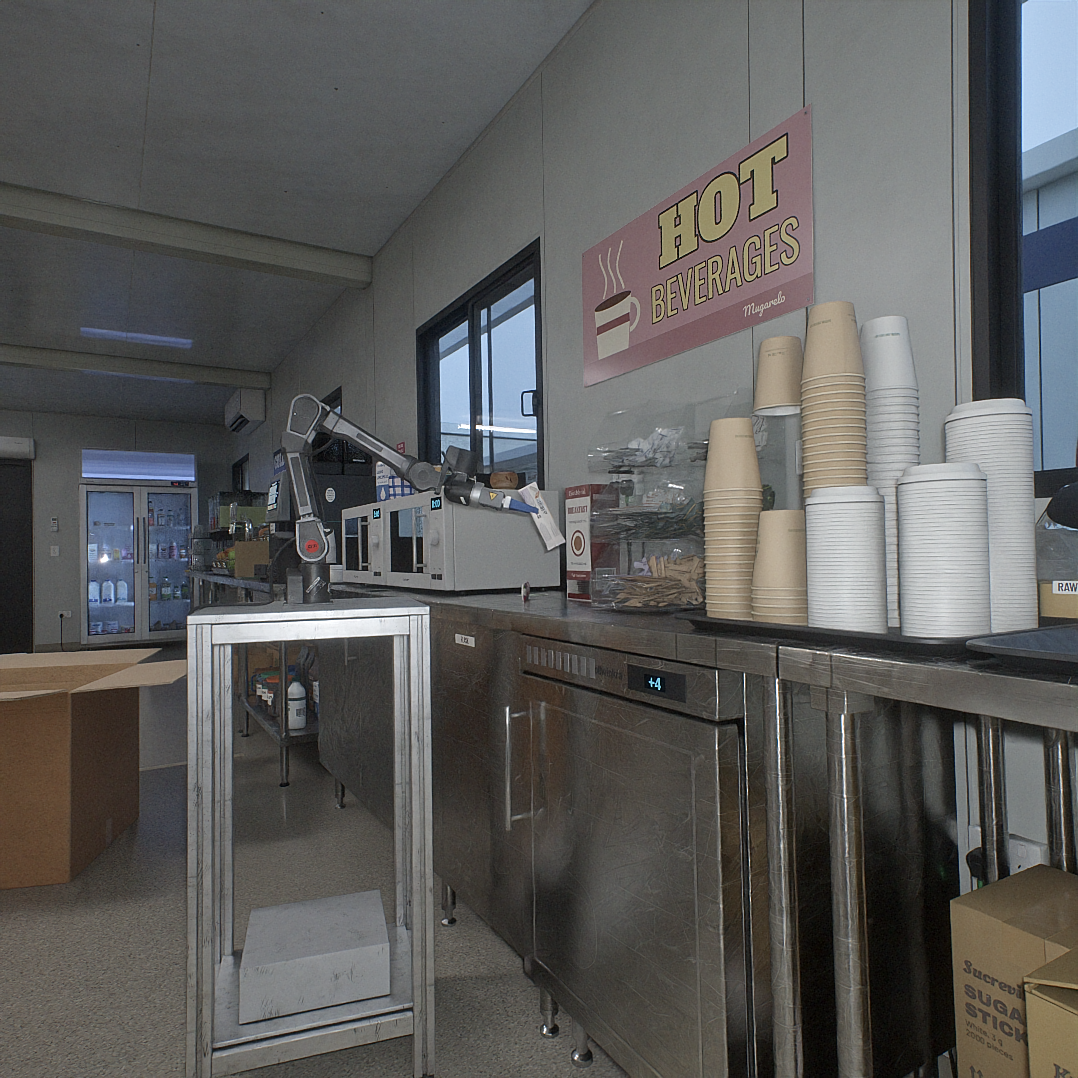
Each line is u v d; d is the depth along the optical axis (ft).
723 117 5.974
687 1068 3.523
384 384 13.260
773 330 5.527
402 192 11.317
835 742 2.889
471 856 5.775
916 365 4.571
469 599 6.387
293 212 11.927
